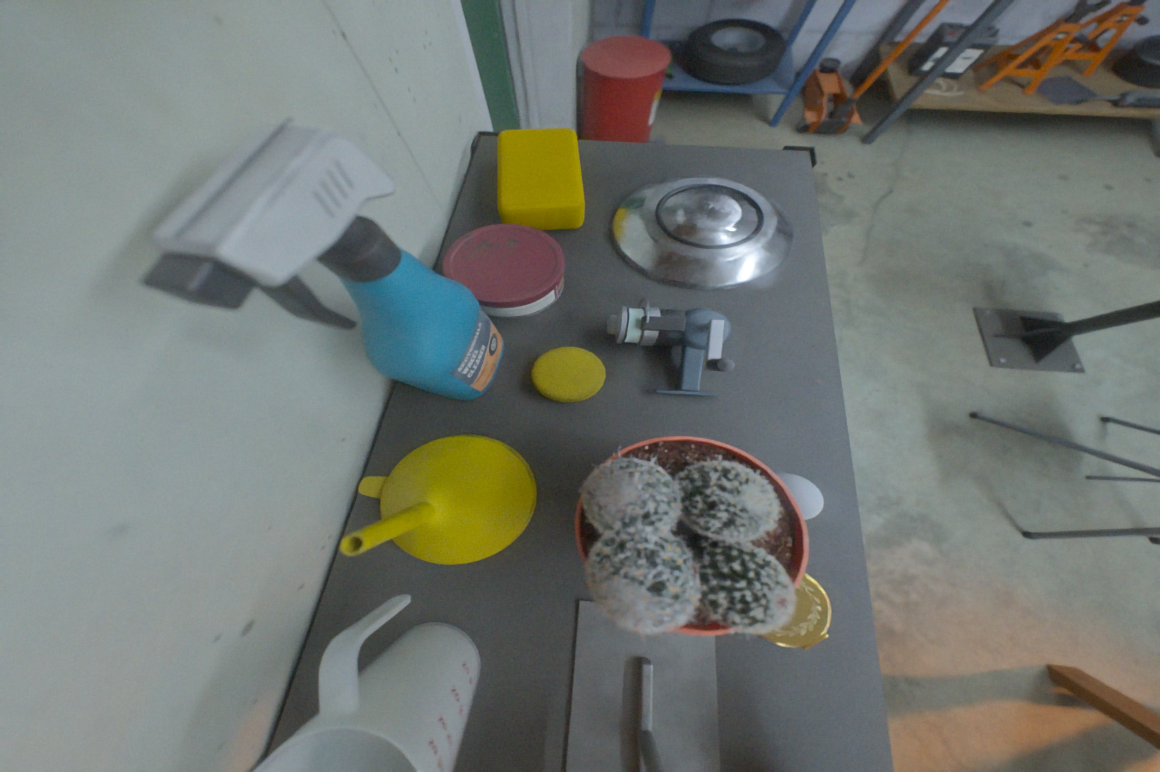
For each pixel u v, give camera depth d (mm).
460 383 260
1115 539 1022
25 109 110
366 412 310
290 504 239
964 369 1218
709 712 242
